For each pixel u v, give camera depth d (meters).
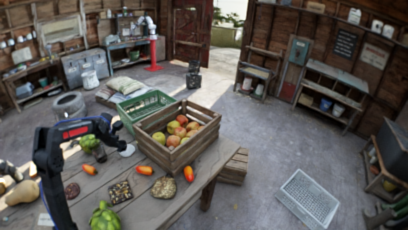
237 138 2.147
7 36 1.661
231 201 1.388
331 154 1.949
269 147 2.033
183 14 4.075
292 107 2.877
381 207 1.067
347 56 2.083
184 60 4.861
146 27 4.312
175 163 0.650
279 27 2.710
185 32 4.337
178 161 0.664
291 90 3.032
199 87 3.404
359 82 1.935
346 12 1.754
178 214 1.052
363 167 1.708
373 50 1.701
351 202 1.277
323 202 1.323
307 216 1.140
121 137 0.881
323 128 2.507
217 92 3.292
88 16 3.041
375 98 1.916
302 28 2.432
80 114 2.119
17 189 0.388
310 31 2.360
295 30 2.472
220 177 1.533
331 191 1.435
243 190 1.492
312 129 2.453
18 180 0.479
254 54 3.342
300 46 2.451
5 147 1.403
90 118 0.528
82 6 2.726
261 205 1.353
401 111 1.588
